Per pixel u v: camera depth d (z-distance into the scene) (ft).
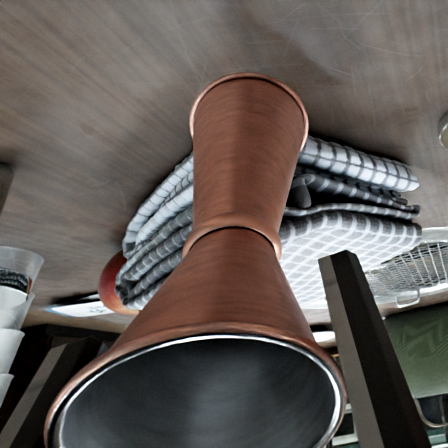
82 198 0.963
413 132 0.946
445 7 0.647
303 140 0.608
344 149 0.897
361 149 0.974
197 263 0.278
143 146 0.830
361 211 0.885
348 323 0.257
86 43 0.598
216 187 0.379
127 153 0.841
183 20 0.591
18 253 1.134
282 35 0.643
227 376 0.309
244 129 0.452
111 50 0.616
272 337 0.213
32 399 0.246
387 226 0.920
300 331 0.242
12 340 1.077
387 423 0.196
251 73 0.551
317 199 0.853
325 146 0.858
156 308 0.235
